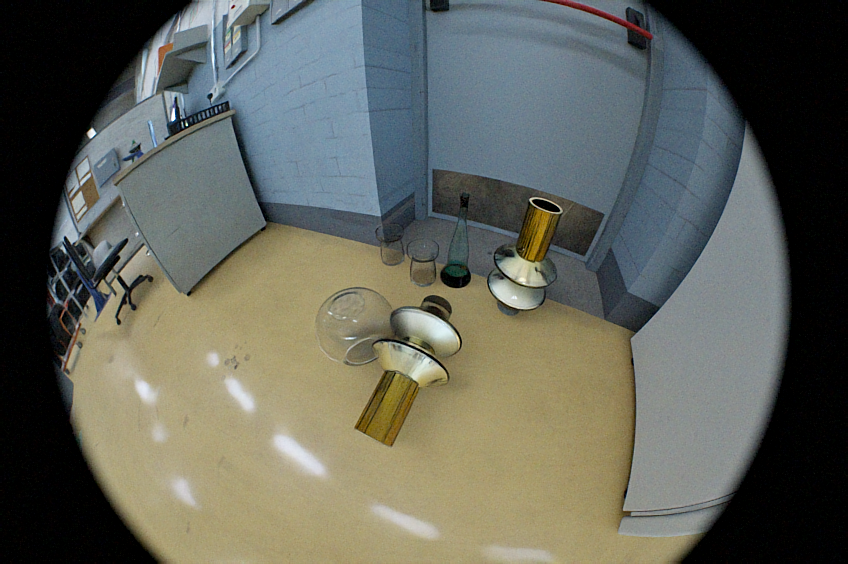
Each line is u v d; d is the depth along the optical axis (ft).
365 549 0.768
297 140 2.104
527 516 0.881
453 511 0.984
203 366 1.621
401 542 0.825
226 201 2.552
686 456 0.364
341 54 1.147
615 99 1.029
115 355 1.303
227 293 2.395
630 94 0.863
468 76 1.653
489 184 2.587
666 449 0.580
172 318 2.062
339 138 1.914
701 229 0.735
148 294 2.504
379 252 2.818
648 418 0.935
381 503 1.030
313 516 0.901
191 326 1.982
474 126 2.112
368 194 2.338
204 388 1.454
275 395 1.530
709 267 0.615
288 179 2.687
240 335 1.934
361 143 1.880
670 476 0.397
